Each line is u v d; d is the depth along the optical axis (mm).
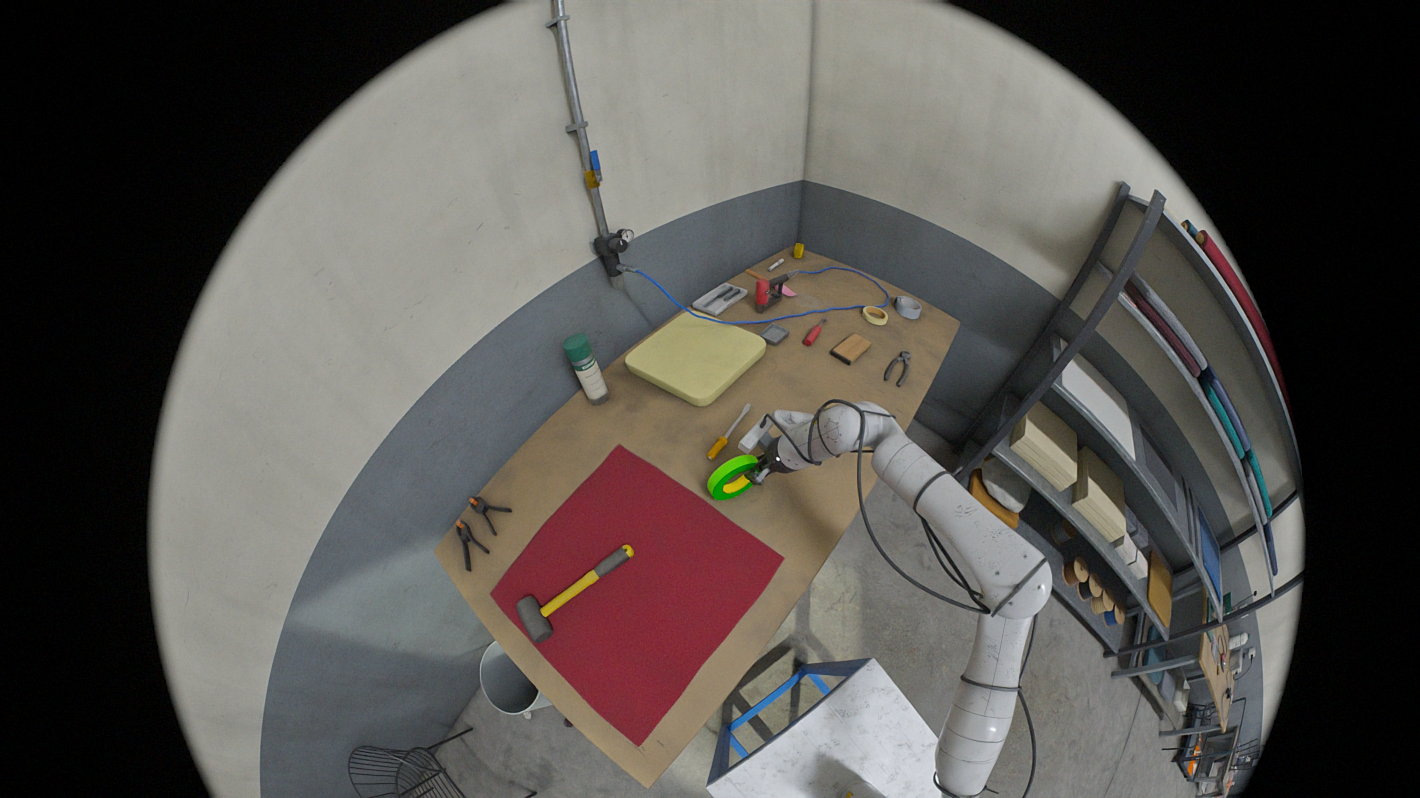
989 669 347
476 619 1249
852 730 665
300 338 246
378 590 742
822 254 1466
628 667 739
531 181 458
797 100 658
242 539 246
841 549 1715
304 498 417
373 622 755
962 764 312
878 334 1114
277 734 337
